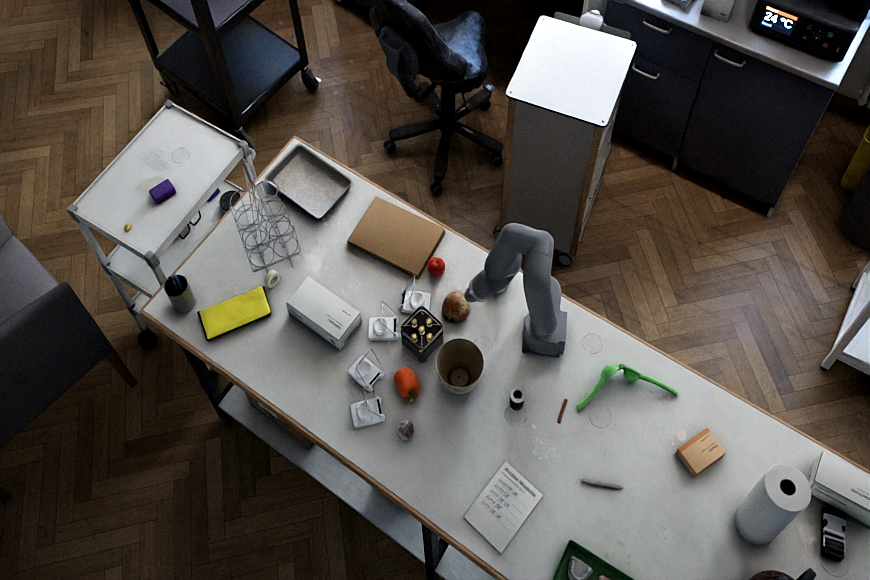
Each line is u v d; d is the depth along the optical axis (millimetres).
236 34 4330
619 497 2322
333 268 2750
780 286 3678
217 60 3718
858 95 3982
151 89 4421
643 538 2263
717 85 3520
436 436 2431
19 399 3012
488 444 2413
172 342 3631
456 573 2878
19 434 3433
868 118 4129
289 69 4181
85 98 4398
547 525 2287
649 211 3912
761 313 3611
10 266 3268
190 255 2794
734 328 3578
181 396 3496
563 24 3287
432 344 2520
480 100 4157
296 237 2717
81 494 3293
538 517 2299
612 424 2434
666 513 2296
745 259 3756
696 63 3508
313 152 3013
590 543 2259
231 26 3694
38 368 3004
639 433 2417
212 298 2703
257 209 2806
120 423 3443
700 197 3943
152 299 2710
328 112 4306
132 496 3281
